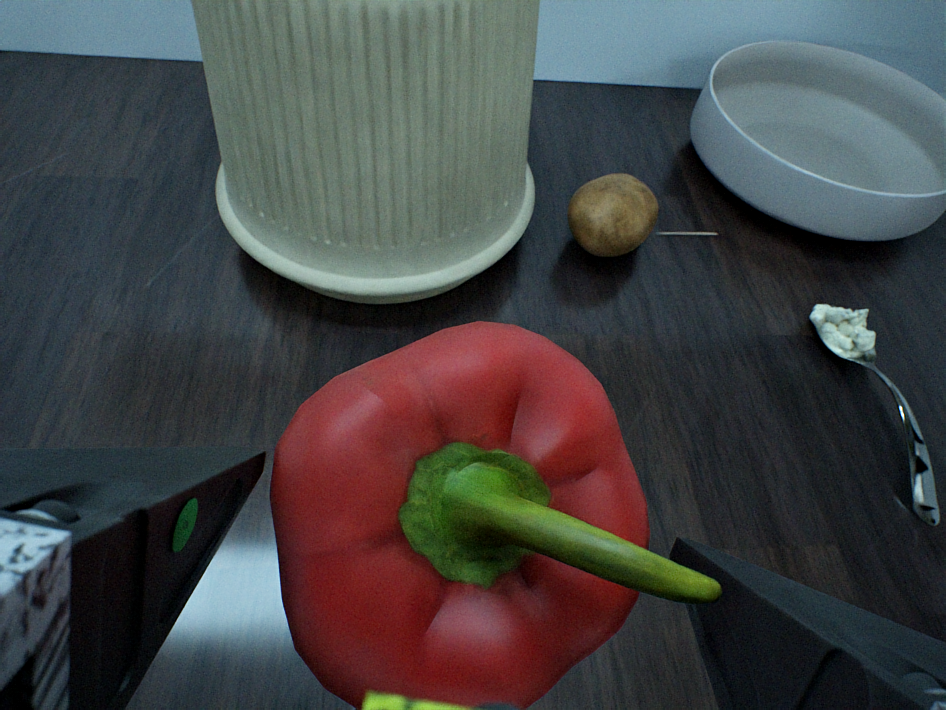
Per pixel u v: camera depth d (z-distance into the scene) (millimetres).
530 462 119
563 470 121
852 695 73
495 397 116
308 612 103
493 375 116
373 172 386
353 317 489
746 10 680
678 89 750
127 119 612
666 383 480
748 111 707
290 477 108
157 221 531
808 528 417
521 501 105
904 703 65
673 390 476
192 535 89
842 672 76
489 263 481
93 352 446
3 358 436
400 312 497
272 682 333
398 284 453
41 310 464
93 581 62
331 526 104
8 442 399
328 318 486
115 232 519
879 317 546
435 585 111
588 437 120
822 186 528
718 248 581
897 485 444
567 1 659
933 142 643
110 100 628
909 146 668
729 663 100
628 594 114
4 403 415
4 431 404
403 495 111
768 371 497
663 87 750
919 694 67
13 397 419
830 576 399
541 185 612
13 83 629
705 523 412
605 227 501
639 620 370
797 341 519
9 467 75
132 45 667
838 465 450
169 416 421
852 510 429
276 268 455
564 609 111
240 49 344
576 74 729
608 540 96
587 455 121
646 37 698
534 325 502
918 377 508
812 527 418
